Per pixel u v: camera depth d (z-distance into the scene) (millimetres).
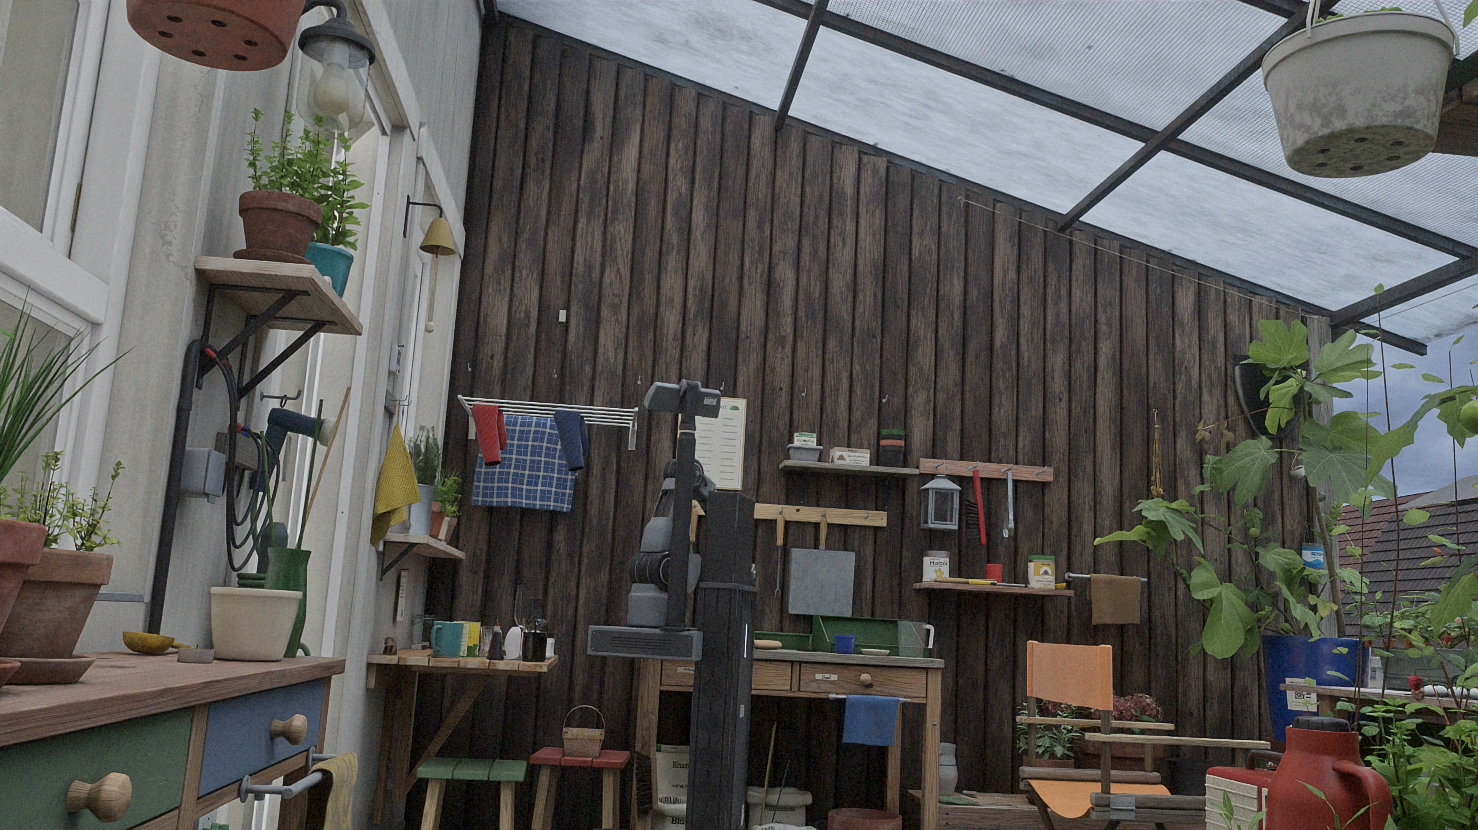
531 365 4379
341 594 2980
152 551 1642
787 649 4075
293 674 1364
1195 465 4601
